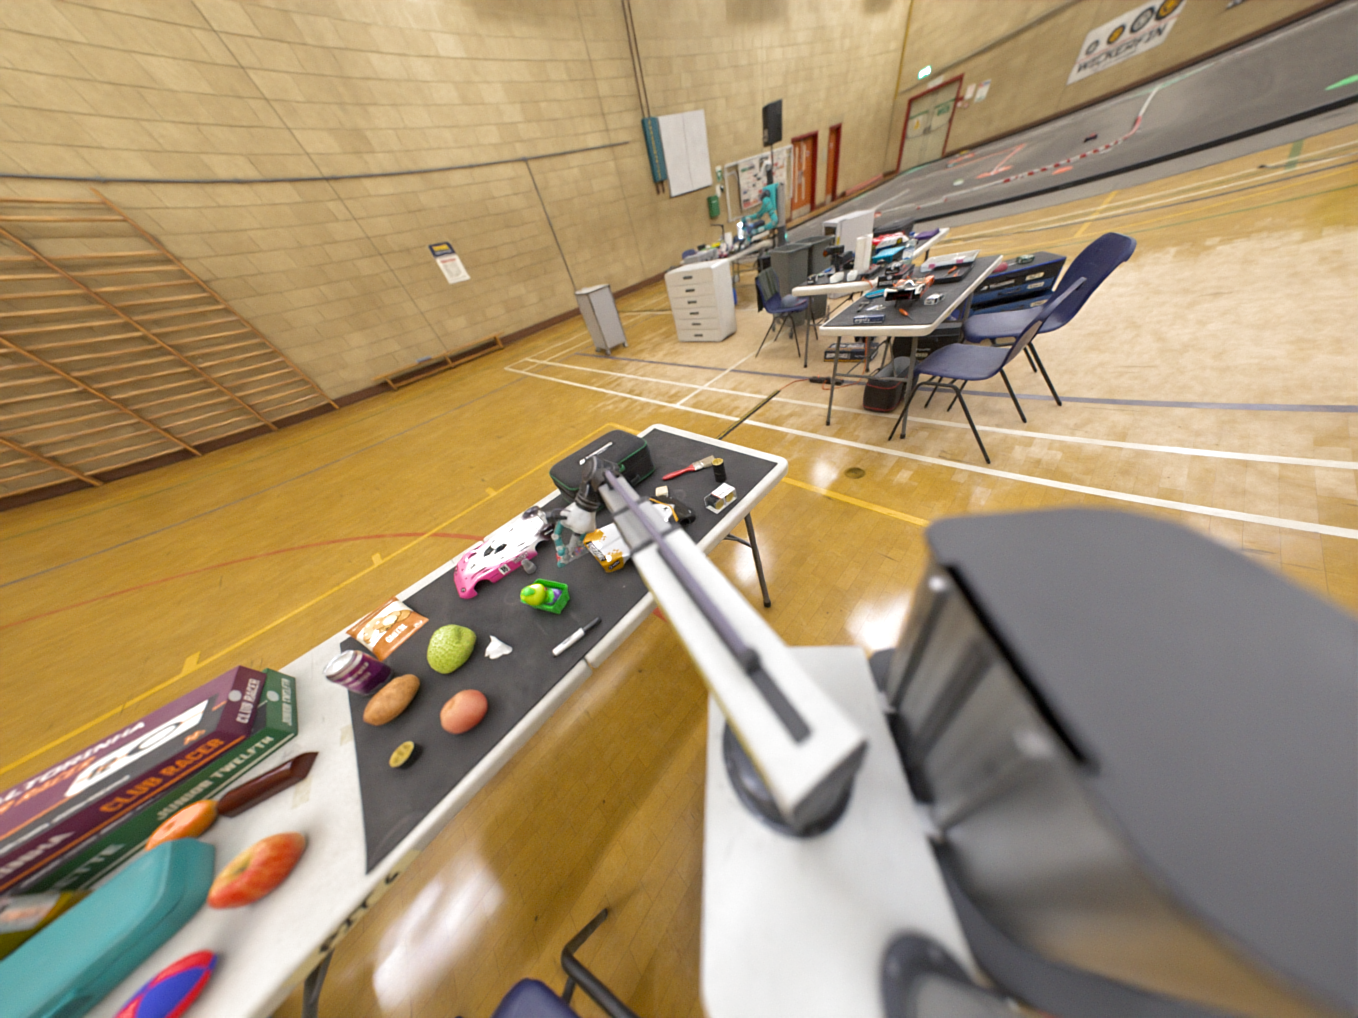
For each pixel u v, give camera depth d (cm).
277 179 565.1
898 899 34.9
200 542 351.1
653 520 60.7
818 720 32.8
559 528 87.7
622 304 889.4
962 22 1424.5
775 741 32.3
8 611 320.2
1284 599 23.3
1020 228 528.9
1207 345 235.3
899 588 156.0
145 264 525.7
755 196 1202.4
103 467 553.4
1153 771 18.8
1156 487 168.2
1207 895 16.4
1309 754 18.8
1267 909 16.2
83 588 326.0
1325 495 153.0
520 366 633.1
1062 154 854.9
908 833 37.5
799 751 31.4
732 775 43.7
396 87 616.6
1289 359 211.4
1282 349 218.3
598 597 94.9
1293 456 167.7
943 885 37.6
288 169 570.2
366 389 687.1
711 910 36.7
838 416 272.2
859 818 38.9
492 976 102.9
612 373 484.0
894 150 1681.6
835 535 185.7
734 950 34.8
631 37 825.4
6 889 71.4
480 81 678.0
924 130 1604.9
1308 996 15.1
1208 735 19.5
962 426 229.5
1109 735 19.9
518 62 706.6
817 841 38.4
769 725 33.3
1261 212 355.2
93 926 63.2
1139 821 17.8
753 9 1013.1
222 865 70.8
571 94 774.8
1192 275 304.0
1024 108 1427.7
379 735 80.3
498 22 677.5
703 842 109.9
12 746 210.6
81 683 235.4
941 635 30.7
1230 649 21.9
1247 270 289.0
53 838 71.4
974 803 29.2
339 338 646.3
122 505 470.2
